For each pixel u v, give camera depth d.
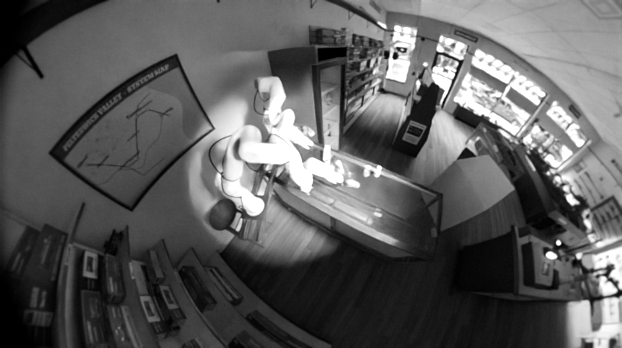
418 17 2.348
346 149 2.530
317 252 1.404
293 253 1.383
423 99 1.607
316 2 0.949
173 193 0.660
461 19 1.395
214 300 0.583
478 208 0.832
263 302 0.899
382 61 4.161
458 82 3.151
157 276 0.318
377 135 2.835
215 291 0.648
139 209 0.388
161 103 0.415
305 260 1.338
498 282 0.459
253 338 0.453
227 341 0.373
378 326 0.816
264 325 0.667
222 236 1.263
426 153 2.497
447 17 1.652
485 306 0.616
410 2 1.600
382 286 1.123
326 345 0.642
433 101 1.539
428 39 2.714
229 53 0.669
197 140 0.751
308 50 0.798
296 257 1.354
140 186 0.393
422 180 2.057
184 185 0.746
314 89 1.055
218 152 0.983
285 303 0.992
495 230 1.293
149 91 0.313
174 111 0.518
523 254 0.383
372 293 1.080
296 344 0.594
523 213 1.289
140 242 0.364
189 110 0.616
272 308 0.879
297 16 0.922
